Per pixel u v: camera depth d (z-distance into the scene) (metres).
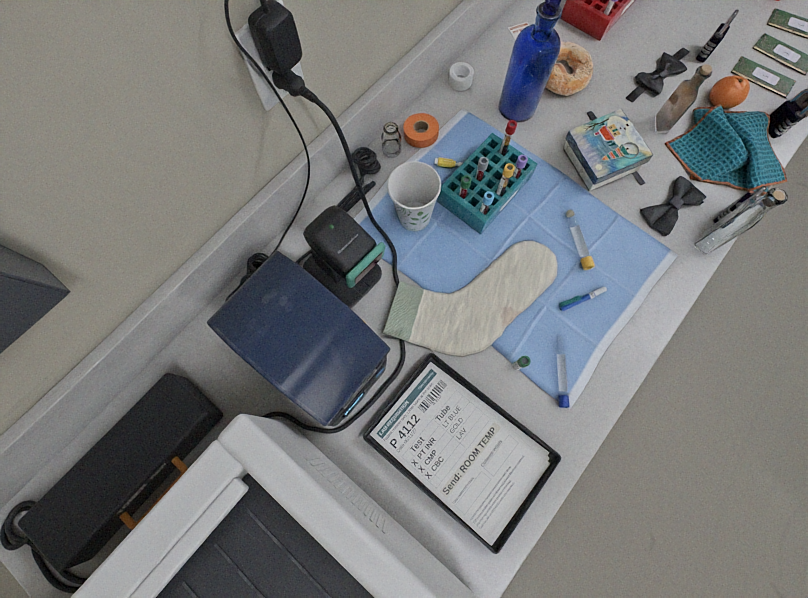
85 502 0.579
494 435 0.658
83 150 0.422
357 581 0.442
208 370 0.693
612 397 0.681
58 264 0.478
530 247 0.746
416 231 0.764
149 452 0.598
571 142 0.772
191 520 0.442
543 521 0.628
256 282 0.594
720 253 0.754
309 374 0.562
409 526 0.626
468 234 0.763
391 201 0.781
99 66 0.387
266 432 0.479
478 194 0.757
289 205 0.734
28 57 0.344
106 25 0.372
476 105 0.849
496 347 0.702
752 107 0.847
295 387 0.555
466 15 0.803
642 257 0.750
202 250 0.648
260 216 0.687
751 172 0.772
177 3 0.406
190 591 0.447
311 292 0.575
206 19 0.437
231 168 0.599
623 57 0.885
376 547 0.434
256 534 0.463
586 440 0.661
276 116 0.605
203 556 0.459
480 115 0.842
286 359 0.556
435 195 0.703
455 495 0.633
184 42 0.434
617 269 0.742
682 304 0.726
